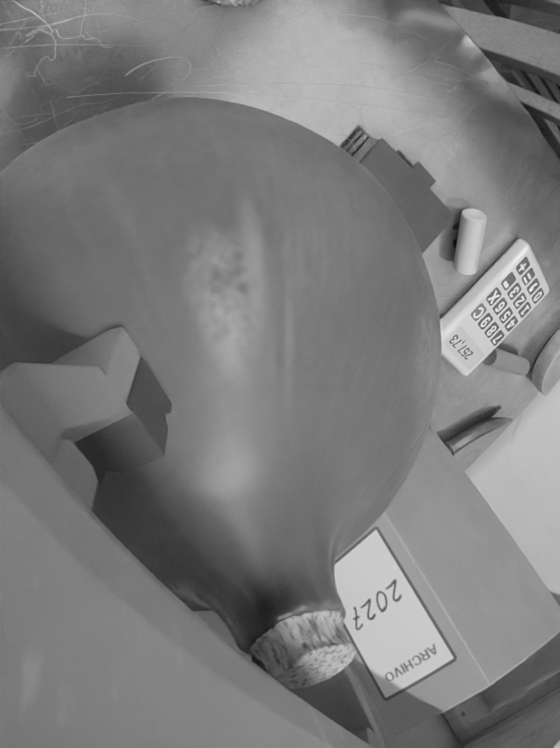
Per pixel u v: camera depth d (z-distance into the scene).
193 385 0.086
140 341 0.083
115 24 0.228
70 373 0.051
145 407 0.068
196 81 0.274
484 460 0.829
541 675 0.626
